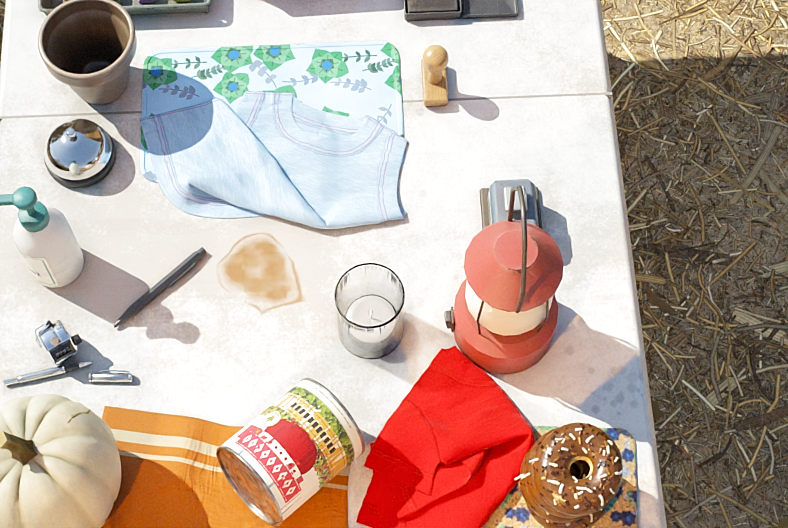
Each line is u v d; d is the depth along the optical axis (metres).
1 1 2.705
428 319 1.626
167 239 1.670
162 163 1.706
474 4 1.804
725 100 2.611
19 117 1.739
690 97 2.613
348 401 1.585
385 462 1.542
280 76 1.761
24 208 1.500
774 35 2.670
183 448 1.552
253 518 1.529
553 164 1.711
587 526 1.501
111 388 1.592
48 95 1.752
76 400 1.586
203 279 1.648
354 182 1.695
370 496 1.537
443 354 1.600
